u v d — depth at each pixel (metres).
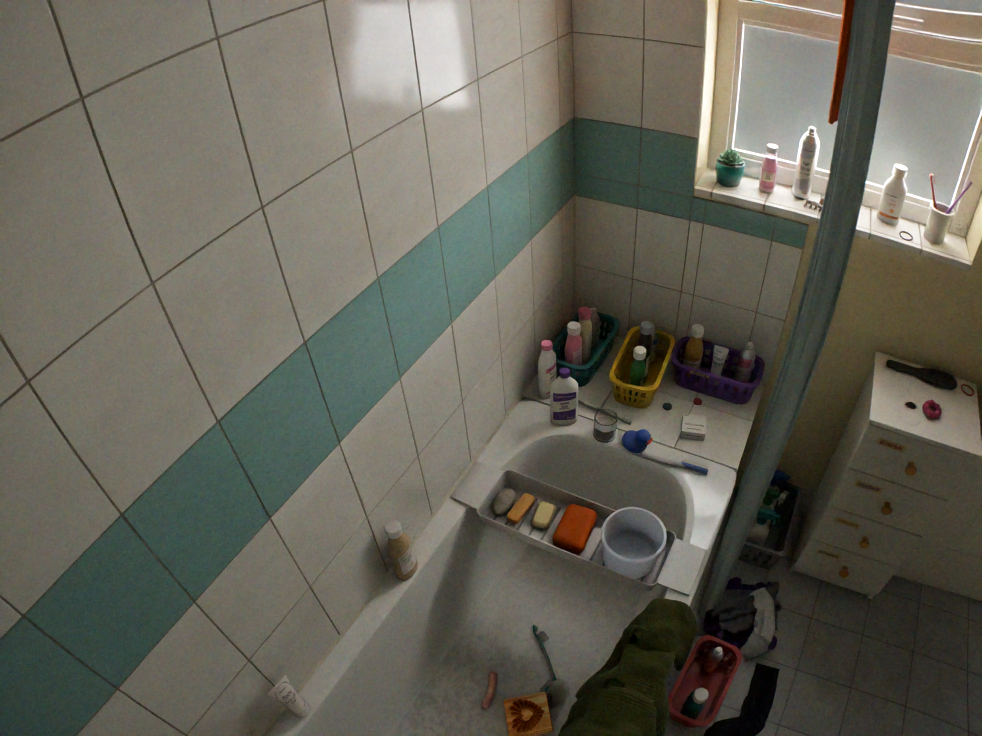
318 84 0.853
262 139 0.799
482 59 1.200
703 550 1.448
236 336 0.870
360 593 1.400
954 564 1.647
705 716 1.596
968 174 1.273
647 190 1.701
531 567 1.909
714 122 1.616
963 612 1.668
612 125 1.631
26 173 0.526
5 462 0.585
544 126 1.535
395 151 1.059
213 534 0.929
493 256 1.500
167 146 0.673
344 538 1.276
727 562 1.413
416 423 1.406
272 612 1.119
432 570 1.554
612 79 1.544
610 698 1.187
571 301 2.084
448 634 1.710
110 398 0.704
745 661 1.714
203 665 0.973
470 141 1.258
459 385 1.538
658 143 1.593
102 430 0.703
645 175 1.675
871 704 1.517
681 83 1.450
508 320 1.682
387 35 0.941
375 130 0.996
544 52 1.418
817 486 2.013
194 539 0.894
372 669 1.410
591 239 1.910
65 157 0.560
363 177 1.008
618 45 1.472
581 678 1.621
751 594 1.778
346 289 1.059
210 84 0.694
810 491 2.032
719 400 1.832
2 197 0.510
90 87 0.556
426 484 1.538
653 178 1.668
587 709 1.242
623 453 1.732
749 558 1.960
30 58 0.486
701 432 1.707
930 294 1.395
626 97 1.557
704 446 1.705
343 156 0.953
